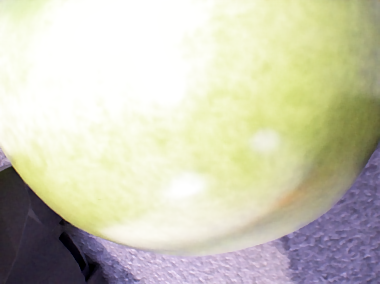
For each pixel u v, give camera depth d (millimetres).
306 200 96
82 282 195
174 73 82
